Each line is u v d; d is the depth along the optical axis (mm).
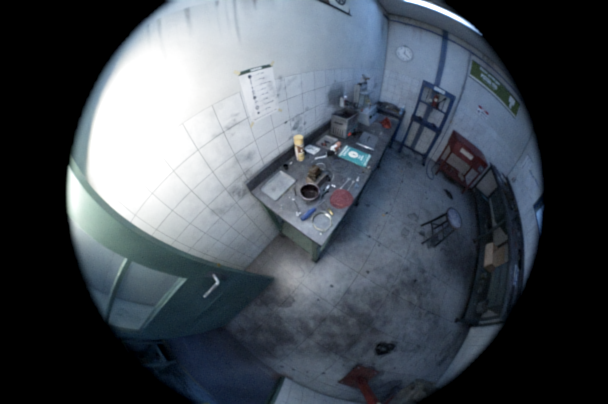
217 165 635
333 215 783
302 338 945
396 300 1070
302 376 618
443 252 1256
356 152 1070
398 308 1007
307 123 1049
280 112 782
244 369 623
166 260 271
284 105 772
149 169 337
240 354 765
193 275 394
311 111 1002
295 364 734
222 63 355
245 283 822
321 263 1431
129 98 129
